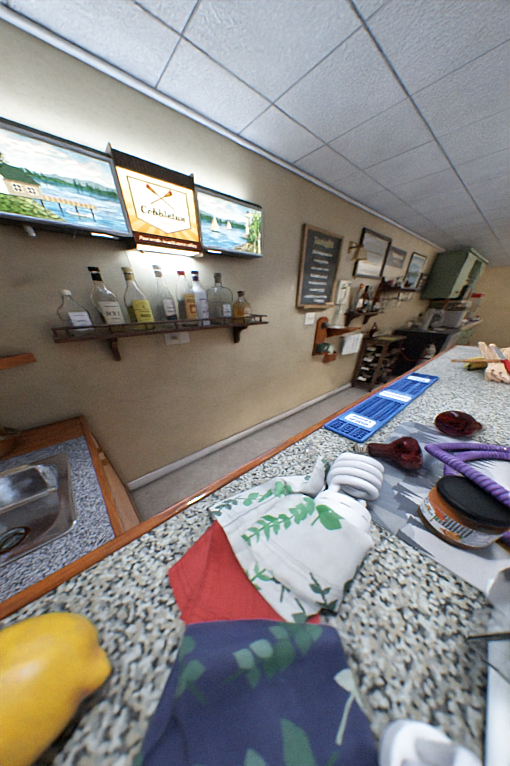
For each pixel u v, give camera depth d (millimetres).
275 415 2042
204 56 603
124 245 821
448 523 231
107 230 703
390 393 622
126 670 162
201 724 135
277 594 194
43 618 158
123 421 1119
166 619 188
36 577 401
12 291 695
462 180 1238
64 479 620
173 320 966
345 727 137
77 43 569
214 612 188
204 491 312
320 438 435
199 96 719
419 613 190
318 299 1686
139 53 593
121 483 1218
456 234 2260
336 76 659
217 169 905
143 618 189
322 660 156
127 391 1066
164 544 247
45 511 652
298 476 330
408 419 501
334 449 402
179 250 873
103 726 141
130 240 781
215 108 764
